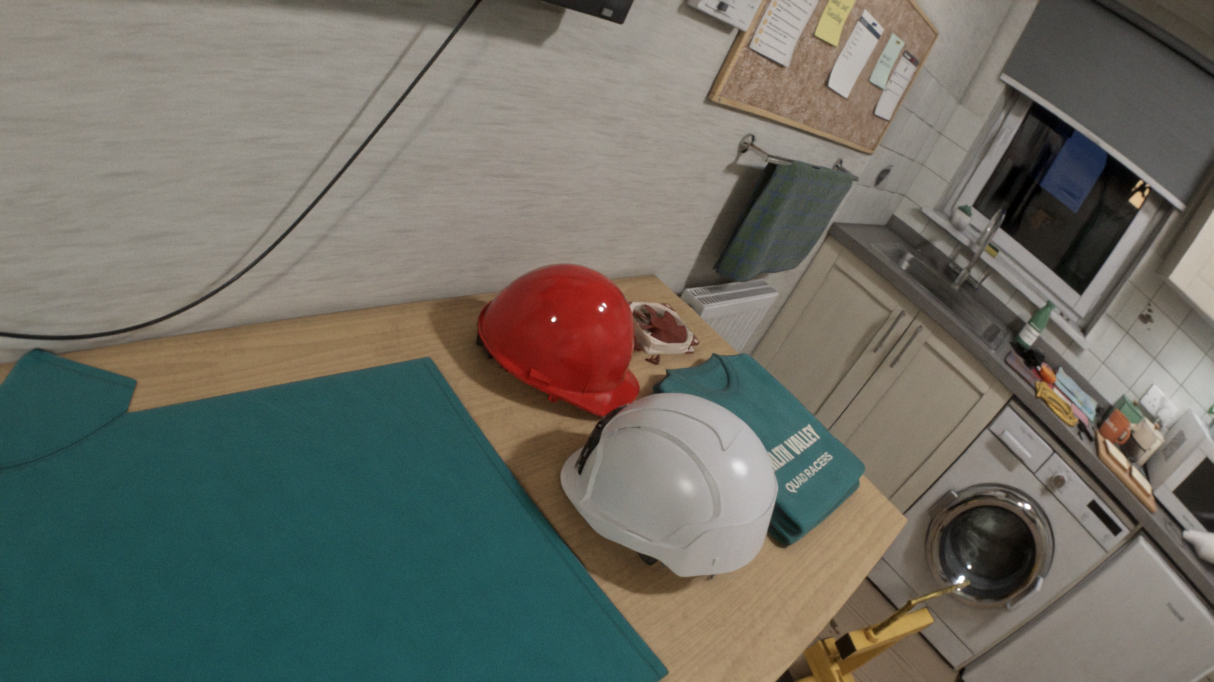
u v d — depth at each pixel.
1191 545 1.141
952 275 2.057
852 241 1.786
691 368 1.029
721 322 1.495
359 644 0.473
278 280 0.722
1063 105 1.614
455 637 0.522
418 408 0.745
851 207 1.850
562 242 1.059
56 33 0.347
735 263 1.362
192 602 0.422
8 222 0.409
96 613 0.361
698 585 0.695
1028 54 1.665
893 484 1.800
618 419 0.704
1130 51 1.379
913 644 1.702
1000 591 1.503
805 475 0.902
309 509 0.563
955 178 2.047
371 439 0.673
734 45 0.966
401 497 0.628
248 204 0.622
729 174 1.251
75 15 0.351
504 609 0.569
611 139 0.956
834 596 0.756
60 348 0.533
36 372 0.494
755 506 0.632
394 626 0.504
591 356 0.822
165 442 0.532
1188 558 1.055
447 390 0.790
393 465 0.658
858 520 0.915
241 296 0.695
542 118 0.836
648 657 0.581
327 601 0.493
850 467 0.954
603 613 0.610
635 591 0.655
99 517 0.428
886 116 1.531
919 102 1.668
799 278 1.955
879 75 1.351
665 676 0.574
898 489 1.787
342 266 0.782
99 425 0.499
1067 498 1.361
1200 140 1.260
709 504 0.617
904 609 1.156
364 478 0.626
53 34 0.345
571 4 0.628
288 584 0.487
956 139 1.964
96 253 0.510
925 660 1.655
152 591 0.408
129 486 0.471
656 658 0.583
